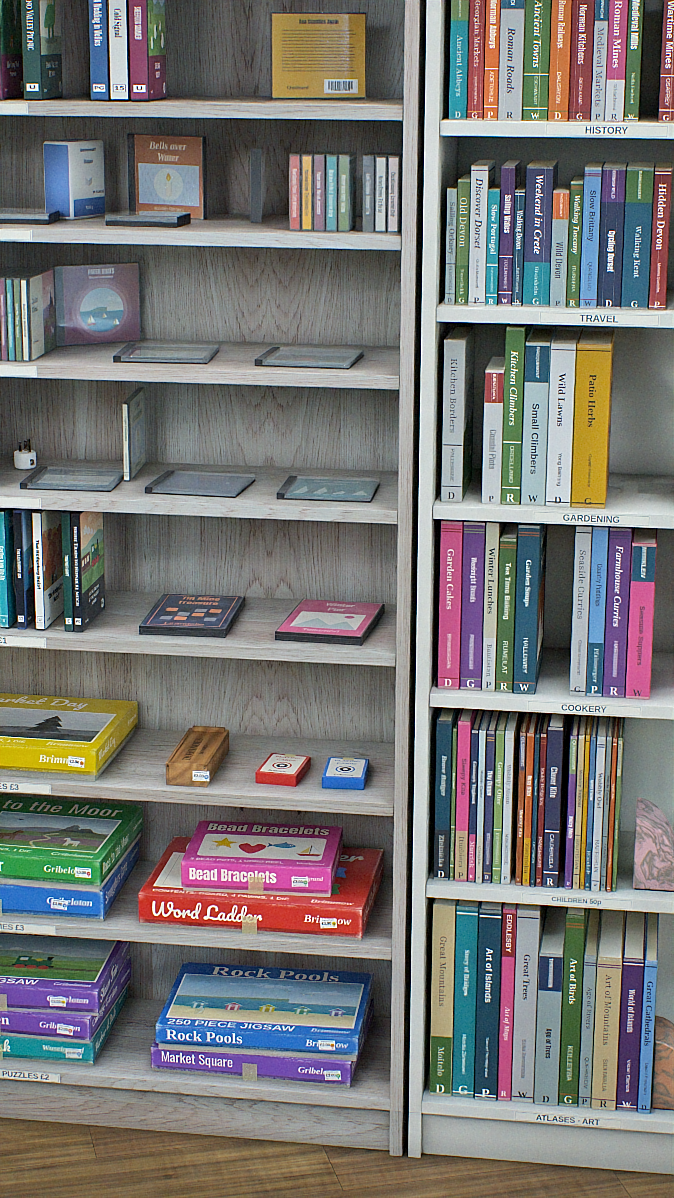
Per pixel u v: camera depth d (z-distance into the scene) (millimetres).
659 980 3532
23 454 3349
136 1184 3293
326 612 3319
